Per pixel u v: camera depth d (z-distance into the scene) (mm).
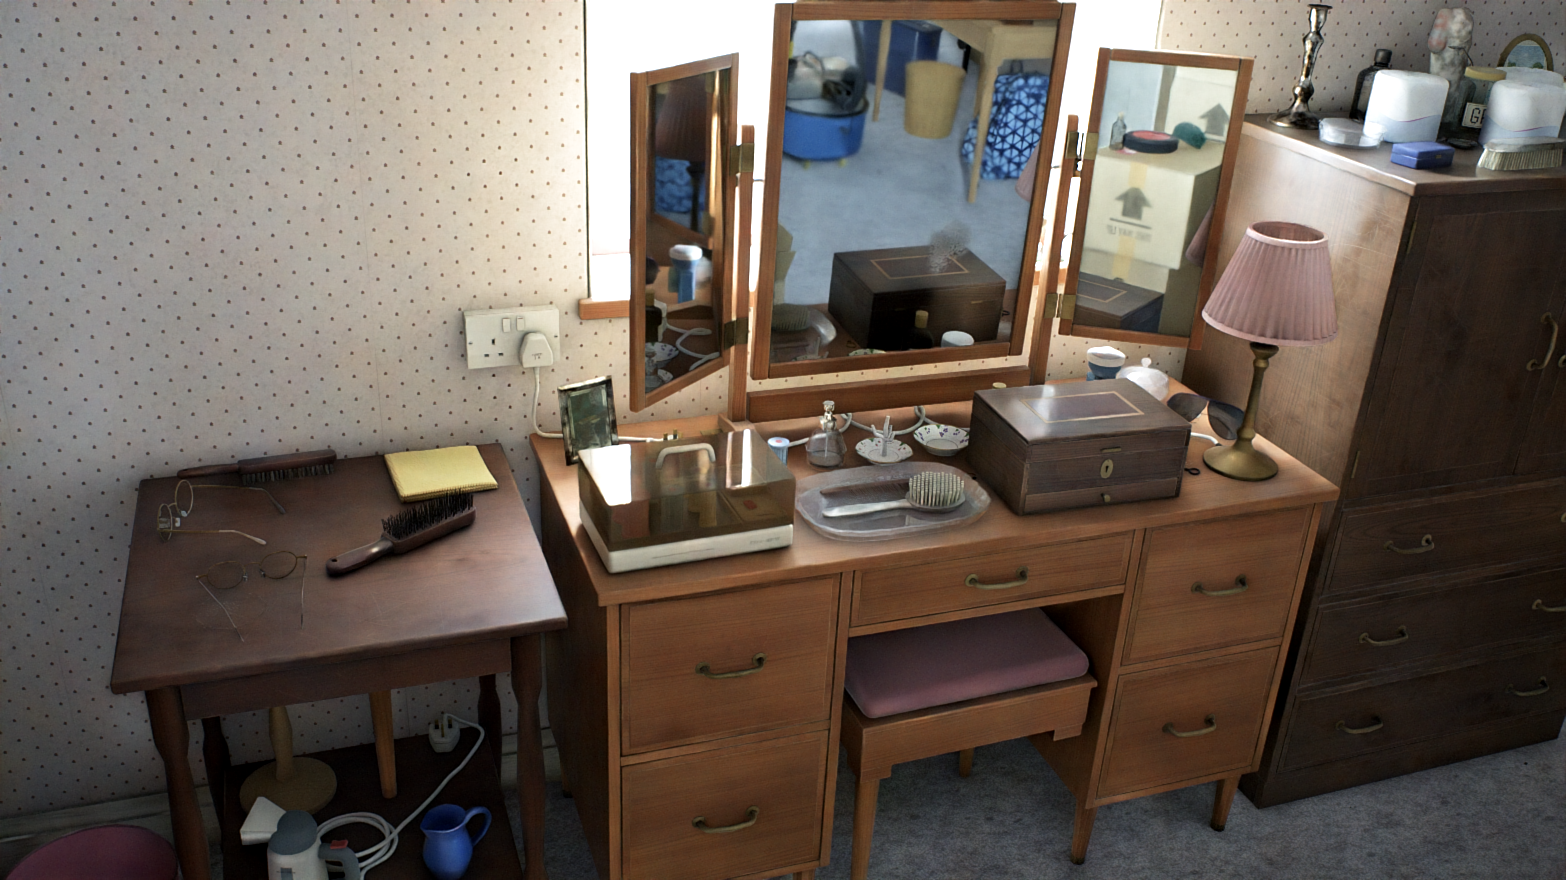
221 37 1872
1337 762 2587
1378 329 2155
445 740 2305
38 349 1962
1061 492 2060
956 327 2347
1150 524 2090
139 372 2023
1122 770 2327
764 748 2040
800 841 2145
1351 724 2549
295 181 1984
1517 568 2525
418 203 2057
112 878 2058
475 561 1894
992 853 2448
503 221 2111
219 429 2099
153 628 1710
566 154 2100
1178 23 2358
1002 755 2703
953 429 2293
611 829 2009
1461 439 2323
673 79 1871
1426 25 2534
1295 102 2374
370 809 2179
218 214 1967
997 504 2095
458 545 1931
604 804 2021
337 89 1950
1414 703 2587
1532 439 2386
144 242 1949
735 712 1992
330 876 2041
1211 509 2120
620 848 2030
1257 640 2311
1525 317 2252
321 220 2019
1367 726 2568
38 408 1996
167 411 2061
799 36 2012
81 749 2245
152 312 1994
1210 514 2124
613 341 2257
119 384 2021
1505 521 2453
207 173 1939
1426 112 2255
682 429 2291
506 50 2006
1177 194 2255
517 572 1872
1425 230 2101
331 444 2170
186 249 1973
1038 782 2633
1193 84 2179
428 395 2189
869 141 2129
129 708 2243
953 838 2480
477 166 2063
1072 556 2083
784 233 2155
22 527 2061
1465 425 2312
